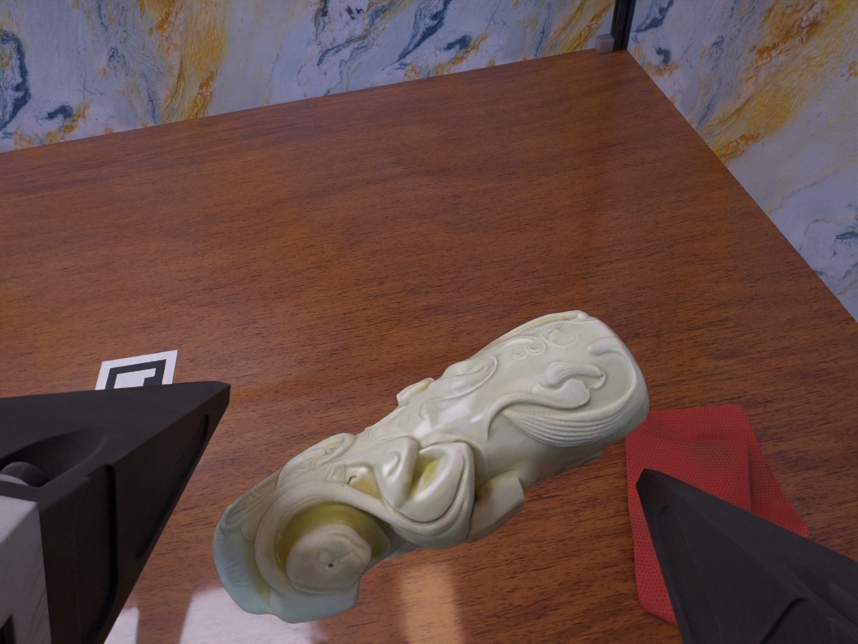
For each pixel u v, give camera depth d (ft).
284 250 1.947
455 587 1.238
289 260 1.915
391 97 2.492
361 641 1.189
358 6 2.294
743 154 1.908
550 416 0.346
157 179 2.267
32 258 2.037
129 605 1.274
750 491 1.303
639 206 1.928
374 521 0.349
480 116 2.341
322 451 0.378
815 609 0.249
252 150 2.334
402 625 1.201
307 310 1.770
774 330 1.574
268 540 0.336
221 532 0.364
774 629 0.268
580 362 0.353
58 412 0.280
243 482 1.433
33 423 0.260
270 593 0.345
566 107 2.327
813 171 1.619
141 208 2.161
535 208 1.967
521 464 0.353
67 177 2.331
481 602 1.215
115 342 1.758
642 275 1.738
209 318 1.785
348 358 1.642
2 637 0.189
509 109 2.354
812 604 0.251
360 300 1.776
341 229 1.988
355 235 1.963
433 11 2.358
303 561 0.329
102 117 2.454
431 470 0.346
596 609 1.188
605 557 1.249
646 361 1.548
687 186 1.968
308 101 2.532
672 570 0.361
